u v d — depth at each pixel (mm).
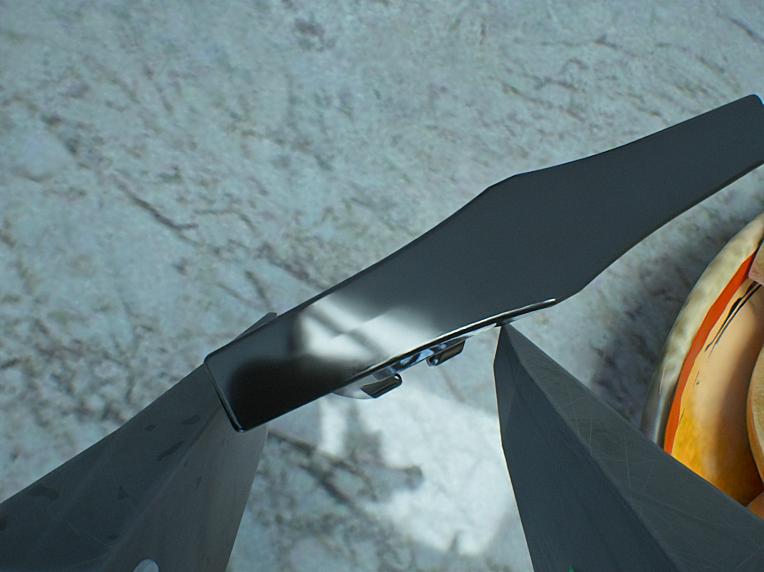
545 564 82
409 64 262
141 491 58
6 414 207
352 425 225
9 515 54
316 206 241
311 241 238
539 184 73
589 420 75
